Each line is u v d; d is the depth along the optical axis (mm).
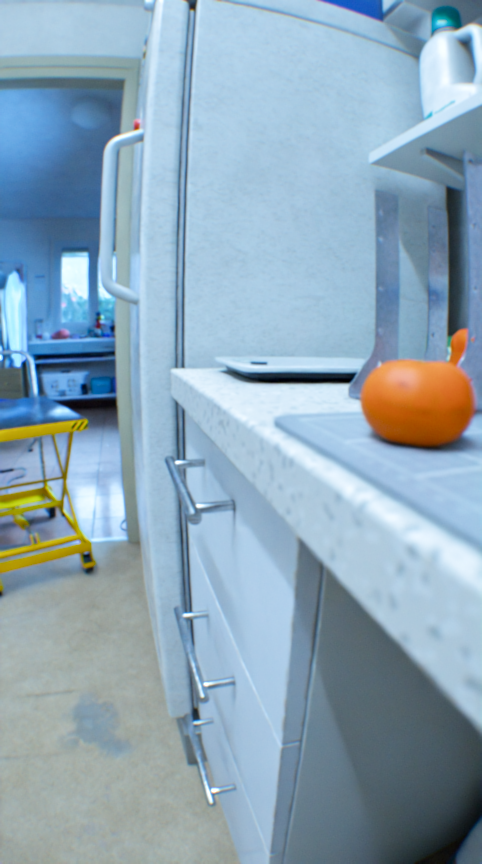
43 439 3614
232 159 552
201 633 616
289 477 188
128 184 1493
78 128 2405
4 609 1302
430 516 114
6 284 2817
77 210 4384
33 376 1985
